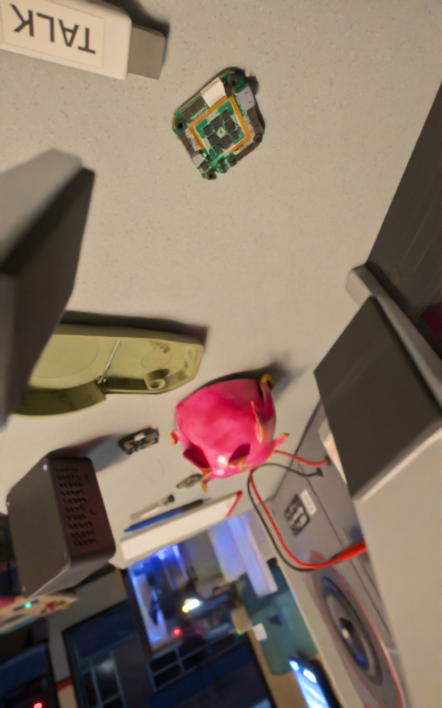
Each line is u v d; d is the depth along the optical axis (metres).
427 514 0.051
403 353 0.060
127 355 0.251
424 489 0.052
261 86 0.157
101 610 4.575
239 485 0.678
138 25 0.123
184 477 0.512
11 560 2.700
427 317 0.252
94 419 0.303
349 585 0.566
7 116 0.129
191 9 0.128
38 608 2.919
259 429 0.327
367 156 0.210
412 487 0.054
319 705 2.638
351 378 0.071
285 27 0.144
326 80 0.166
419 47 0.173
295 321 0.316
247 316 0.281
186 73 0.142
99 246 0.183
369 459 0.061
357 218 0.247
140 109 0.145
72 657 4.353
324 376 0.080
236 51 0.143
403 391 0.058
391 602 0.052
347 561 0.541
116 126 0.146
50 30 0.111
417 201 0.228
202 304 0.249
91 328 0.214
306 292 0.289
